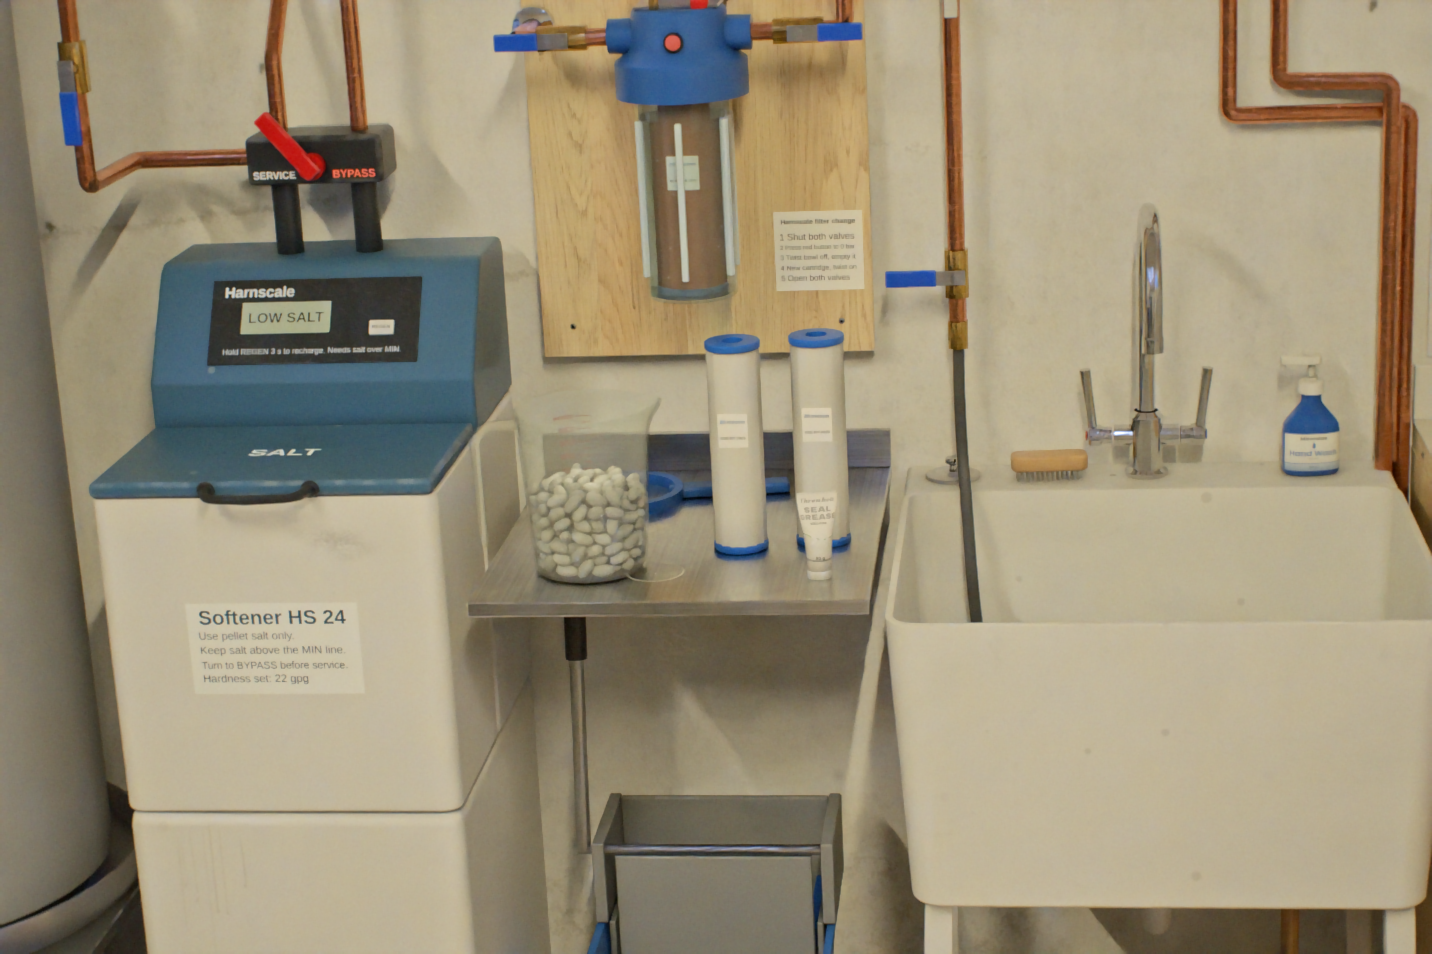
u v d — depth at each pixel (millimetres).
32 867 3152
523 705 3399
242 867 3074
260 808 3049
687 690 3488
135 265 3403
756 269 3272
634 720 3508
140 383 3449
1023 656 2785
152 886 3094
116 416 3466
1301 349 3265
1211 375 3226
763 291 3279
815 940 3443
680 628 3463
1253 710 2778
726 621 3453
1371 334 3250
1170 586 3238
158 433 3147
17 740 3108
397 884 3058
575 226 3282
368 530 2935
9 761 3102
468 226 3338
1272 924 3491
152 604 2990
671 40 3021
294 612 2973
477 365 3147
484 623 3166
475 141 3306
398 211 3343
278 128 3140
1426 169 3185
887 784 3494
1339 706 2766
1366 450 3293
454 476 3014
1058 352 3300
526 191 3317
